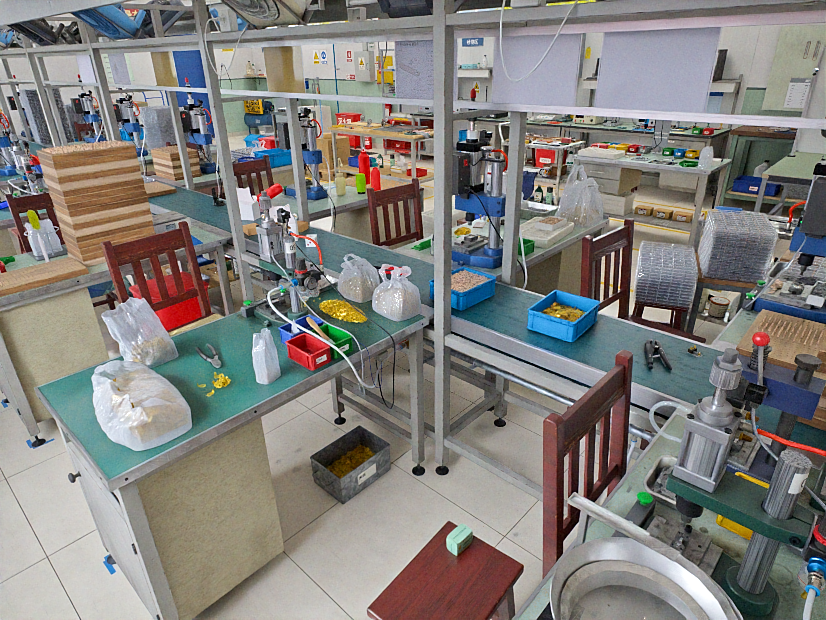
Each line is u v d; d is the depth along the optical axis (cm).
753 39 578.1
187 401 154.4
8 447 252.5
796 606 94.2
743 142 615.6
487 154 230.5
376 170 373.6
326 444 249.6
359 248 273.0
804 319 185.6
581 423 125.0
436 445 225.2
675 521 105.2
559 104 165.0
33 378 247.5
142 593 162.0
